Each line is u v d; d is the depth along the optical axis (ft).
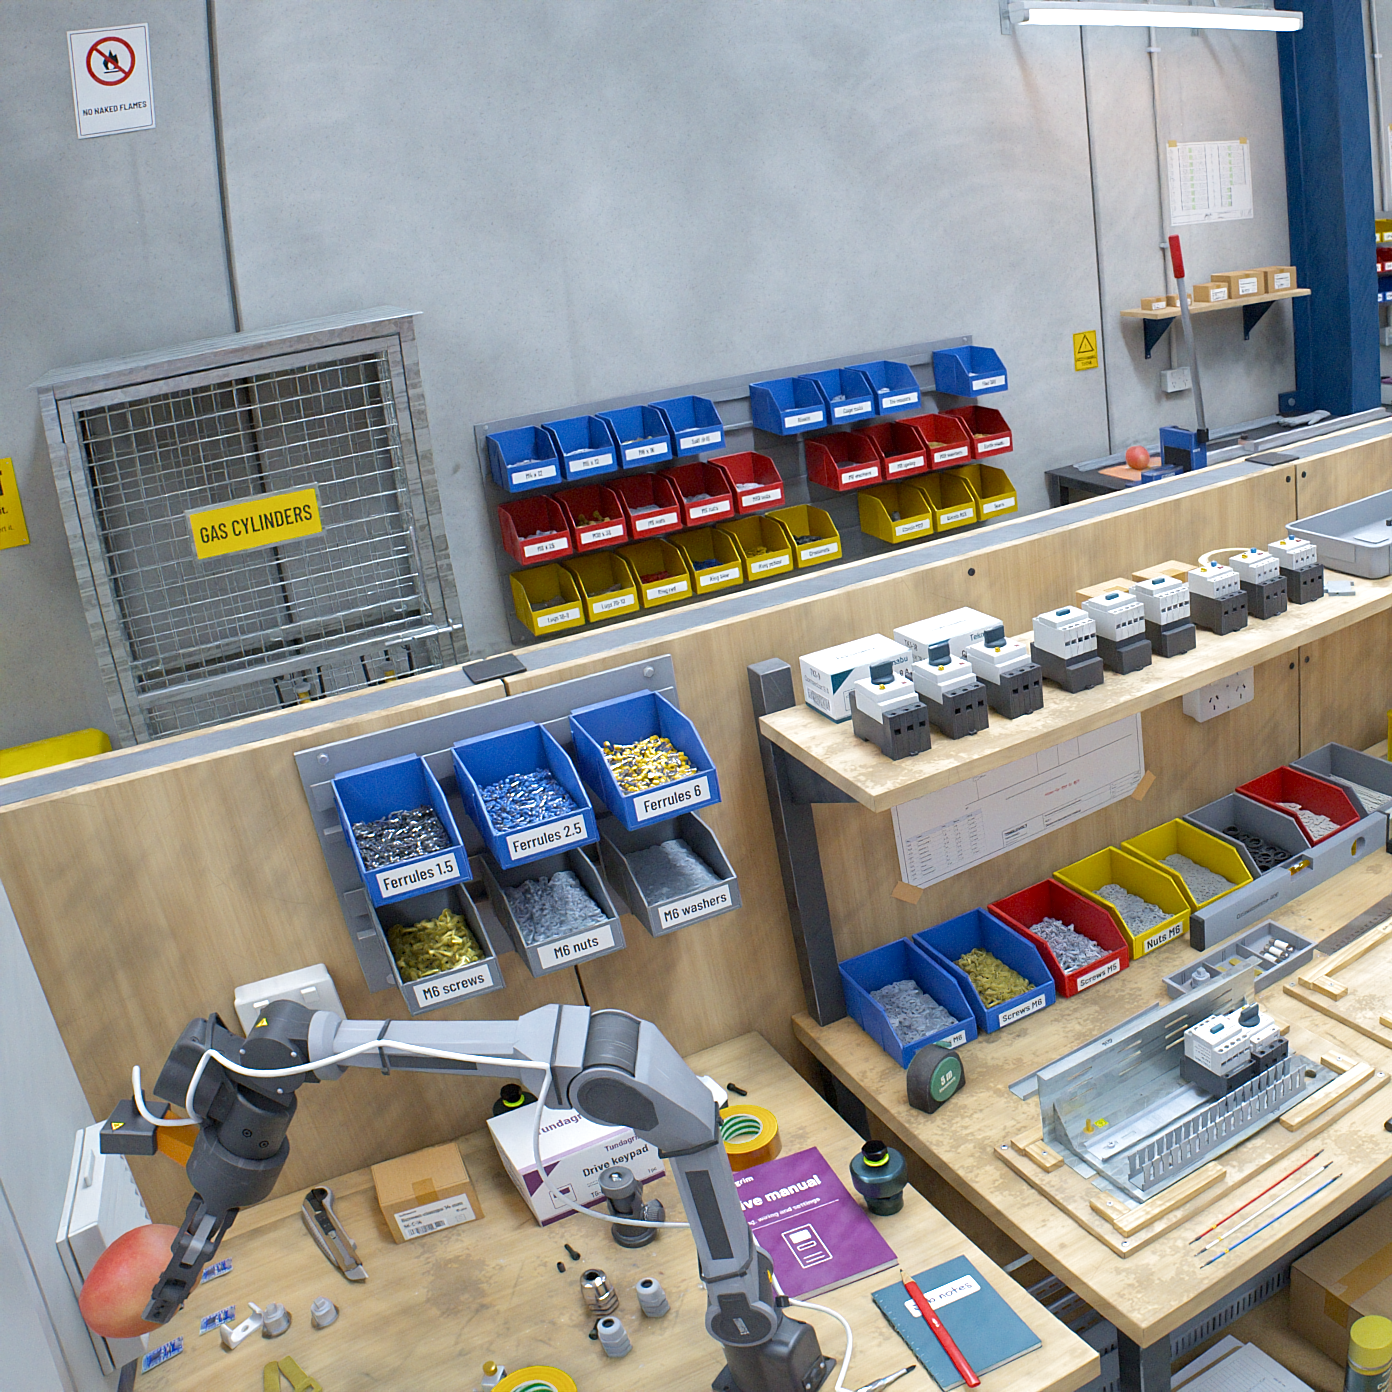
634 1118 2.846
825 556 12.299
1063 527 5.798
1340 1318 5.251
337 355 8.530
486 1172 4.147
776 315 12.426
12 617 8.439
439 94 10.146
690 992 4.925
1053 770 5.911
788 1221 3.926
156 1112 2.728
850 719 4.703
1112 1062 4.412
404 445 8.931
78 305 8.516
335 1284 3.523
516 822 3.947
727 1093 4.694
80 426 8.558
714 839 4.412
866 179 12.792
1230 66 15.500
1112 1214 3.863
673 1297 3.586
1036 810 5.885
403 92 9.949
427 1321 3.400
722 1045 5.011
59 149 8.236
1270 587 5.392
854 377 12.579
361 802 3.961
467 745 4.179
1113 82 14.461
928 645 4.863
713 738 4.862
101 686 8.946
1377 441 6.986
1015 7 12.307
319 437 9.952
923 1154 4.422
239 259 9.314
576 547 10.860
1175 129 15.104
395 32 9.807
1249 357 16.341
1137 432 15.386
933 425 13.563
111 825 3.493
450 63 10.155
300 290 9.680
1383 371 18.002
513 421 10.975
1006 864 5.828
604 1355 3.317
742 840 4.992
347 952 4.043
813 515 12.711
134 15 8.415
